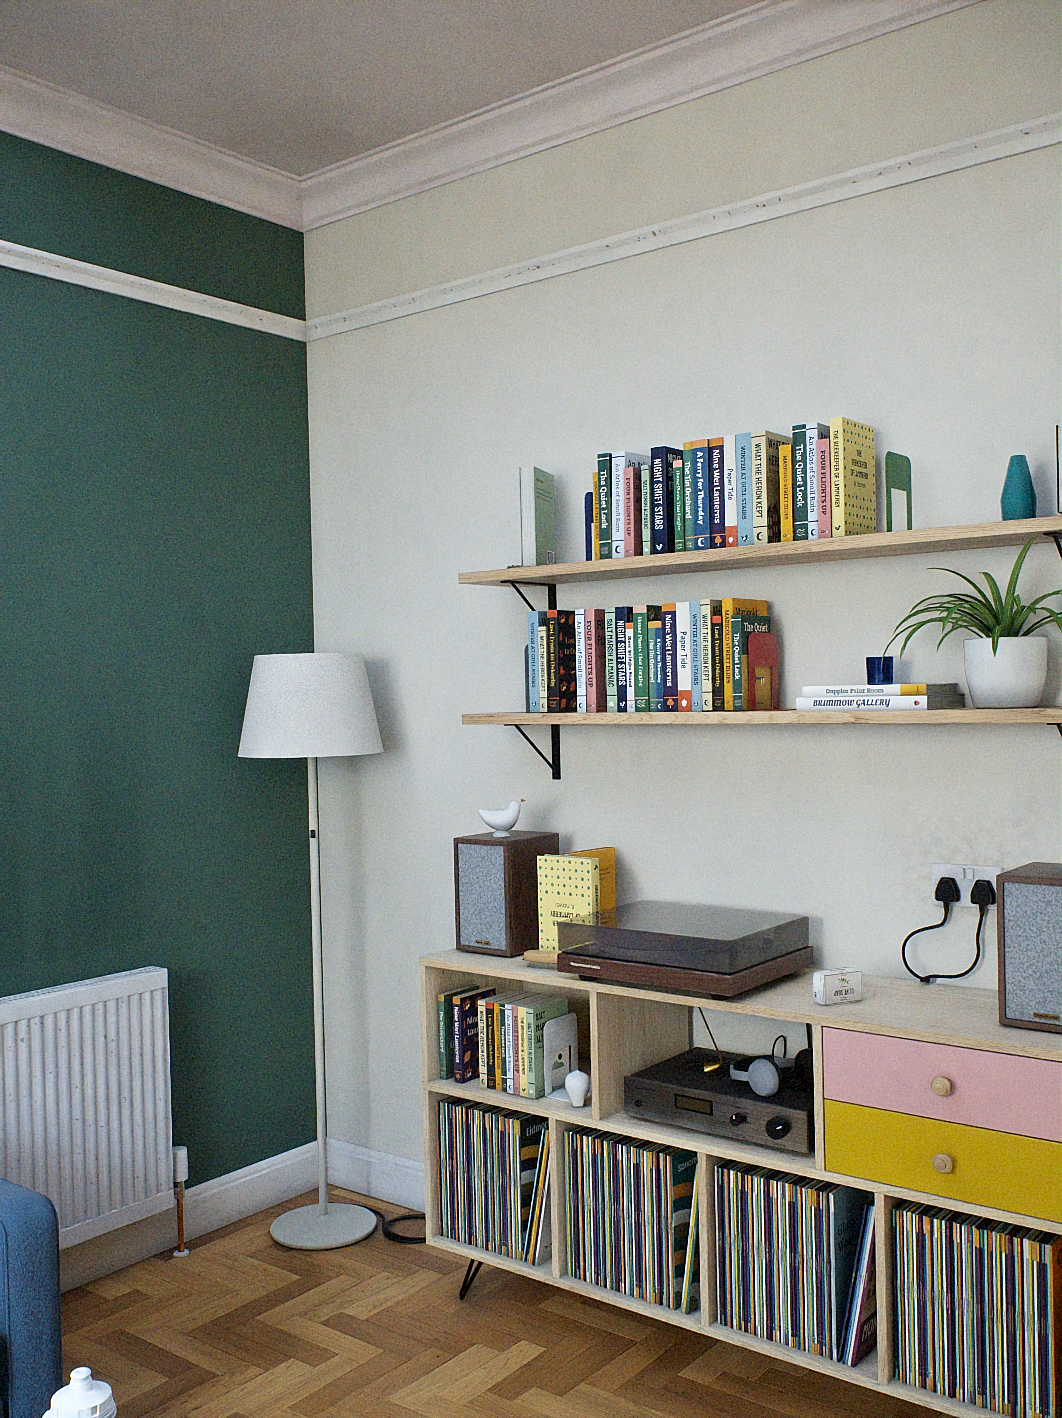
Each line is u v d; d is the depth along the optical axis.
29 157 3.161
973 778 2.670
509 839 3.084
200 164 3.494
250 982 3.661
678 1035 3.034
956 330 2.668
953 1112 2.316
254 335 3.693
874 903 2.808
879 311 2.767
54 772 3.197
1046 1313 2.249
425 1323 2.991
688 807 3.086
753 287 2.946
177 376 3.489
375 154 3.527
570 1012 3.278
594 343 3.216
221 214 3.607
